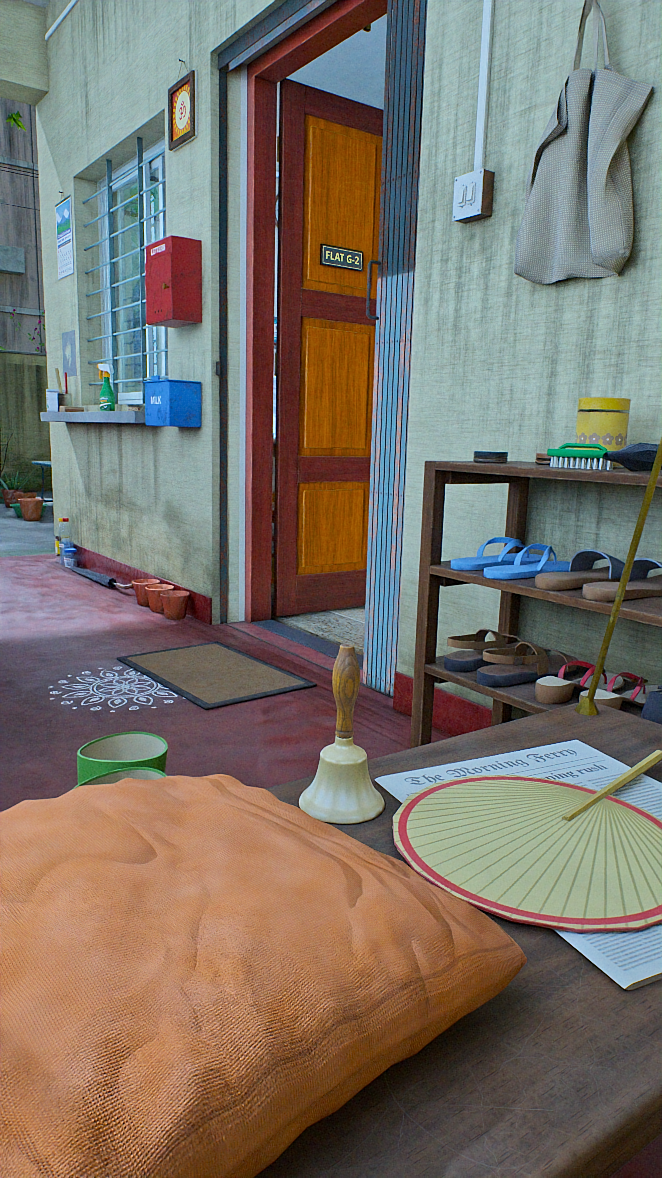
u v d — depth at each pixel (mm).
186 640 3008
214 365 3059
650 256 1544
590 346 1673
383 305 2253
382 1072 441
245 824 515
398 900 466
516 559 1631
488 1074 442
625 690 1587
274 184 3010
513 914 577
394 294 2211
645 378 1578
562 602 1408
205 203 2966
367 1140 398
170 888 448
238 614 3327
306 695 2419
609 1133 409
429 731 1776
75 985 367
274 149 2985
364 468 3514
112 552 4131
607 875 629
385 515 2336
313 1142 396
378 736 2107
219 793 570
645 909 585
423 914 462
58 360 4546
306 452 3339
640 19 1514
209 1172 329
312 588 3472
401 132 2125
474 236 1906
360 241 3293
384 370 2277
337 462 3426
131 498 3845
